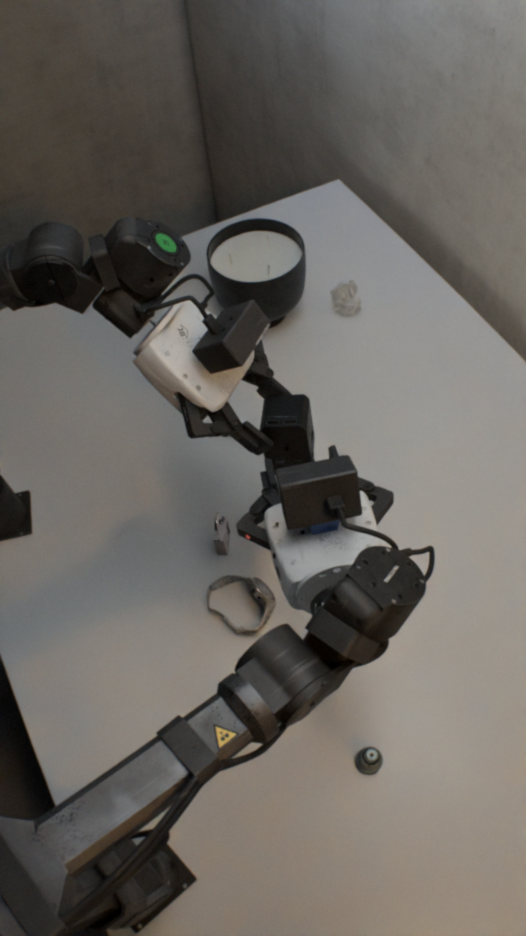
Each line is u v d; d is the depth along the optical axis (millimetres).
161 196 2329
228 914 718
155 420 1105
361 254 1300
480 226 1161
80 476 1053
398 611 493
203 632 909
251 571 954
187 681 873
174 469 1052
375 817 771
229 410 701
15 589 953
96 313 1247
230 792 795
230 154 2082
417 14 1026
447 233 1261
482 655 872
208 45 1828
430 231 1309
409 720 832
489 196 1100
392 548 531
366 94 1272
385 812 774
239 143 1974
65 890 386
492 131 1016
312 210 1381
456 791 782
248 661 492
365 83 1256
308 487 568
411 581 510
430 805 775
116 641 906
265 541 635
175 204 2384
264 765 811
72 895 405
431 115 1130
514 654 870
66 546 988
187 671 880
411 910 711
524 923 694
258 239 1149
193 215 2461
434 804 775
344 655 479
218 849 759
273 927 709
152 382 690
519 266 1118
